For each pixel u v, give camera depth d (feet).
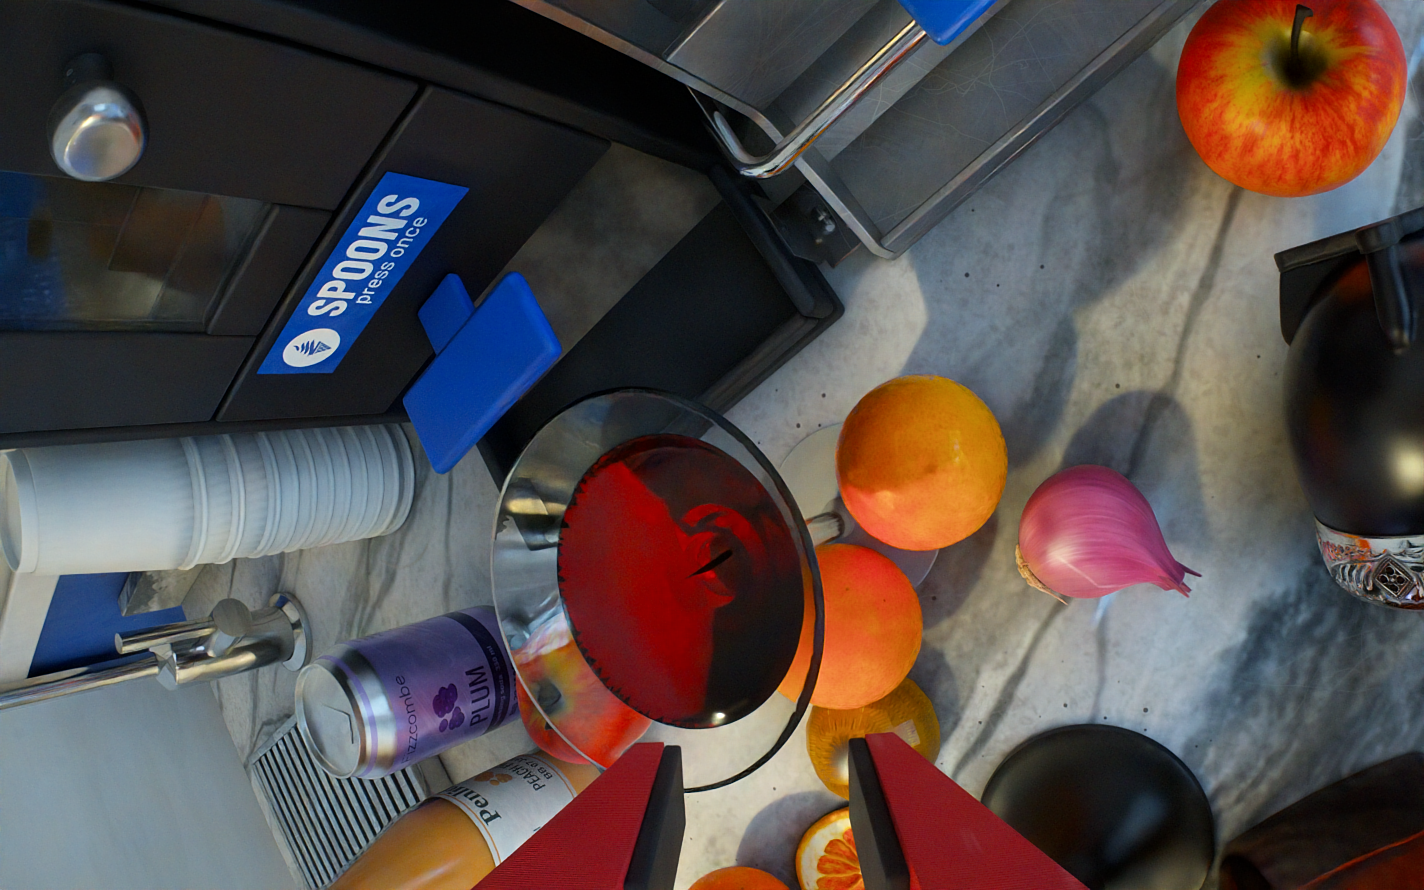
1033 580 0.925
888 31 1.002
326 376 1.036
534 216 0.987
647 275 1.230
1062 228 0.951
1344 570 0.655
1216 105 0.686
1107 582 0.854
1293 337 0.701
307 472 1.417
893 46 0.780
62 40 0.466
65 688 1.437
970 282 1.020
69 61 0.483
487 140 0.825
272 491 1.357
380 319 0.997
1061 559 0.859
